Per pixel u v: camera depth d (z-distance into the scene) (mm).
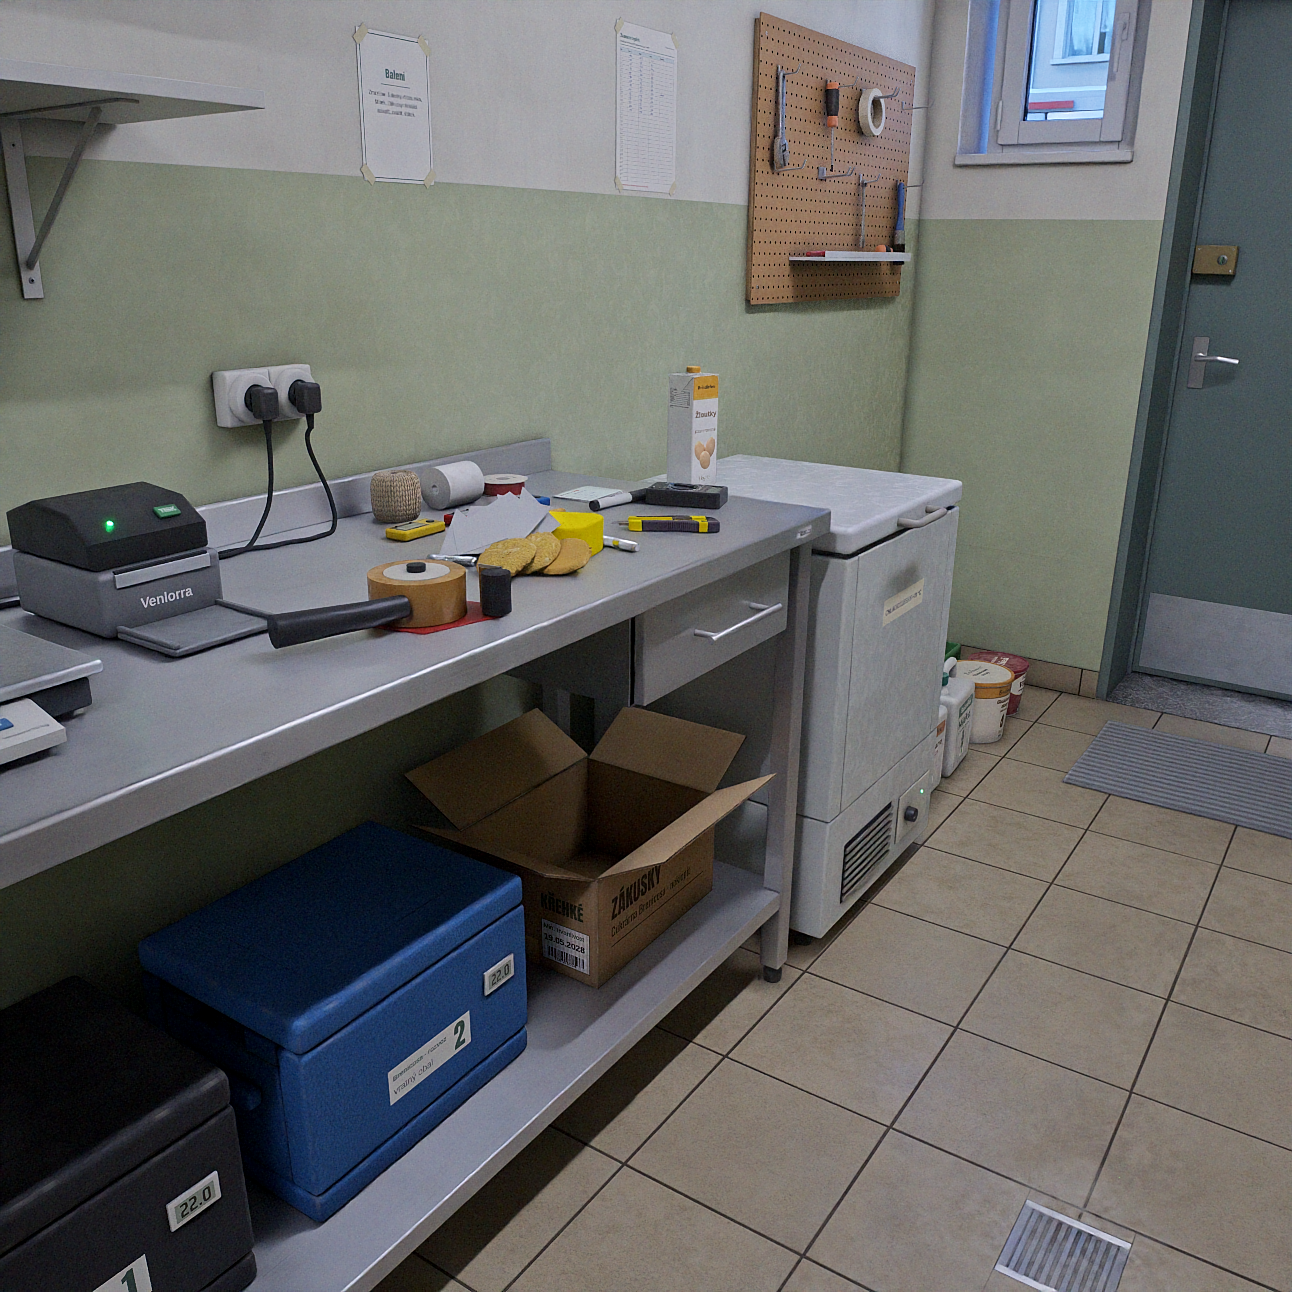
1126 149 3225
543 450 2145
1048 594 3534
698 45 2336
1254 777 2992
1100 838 2686
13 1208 1004
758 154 2570
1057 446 3399
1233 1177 1687
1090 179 3152
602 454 2335
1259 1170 1699
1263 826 2733
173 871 1657
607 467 2358
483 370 1996
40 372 1357
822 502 2133
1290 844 2661
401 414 1857
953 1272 1528
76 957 1549
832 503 2126
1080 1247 1567
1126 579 3433
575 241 2134
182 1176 1152
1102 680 3515
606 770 2135
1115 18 3131
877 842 2337
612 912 1785
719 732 2109
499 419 2056
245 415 1558
